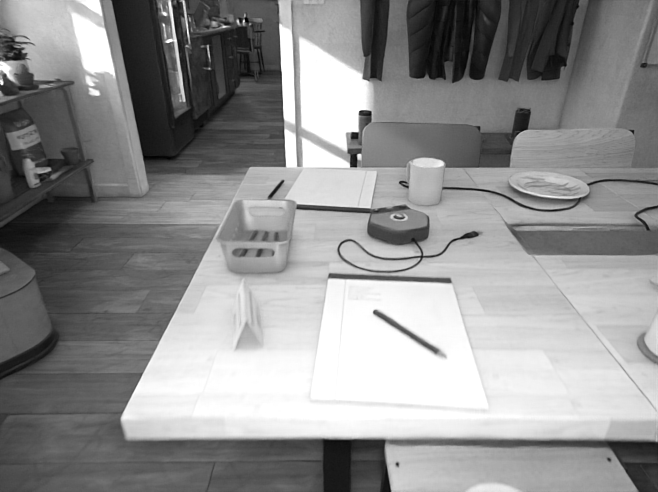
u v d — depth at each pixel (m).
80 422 1.471
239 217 0.967
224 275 0.835
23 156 2.439
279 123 5.126
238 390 0.588
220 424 0.557
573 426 0.561
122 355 1.746
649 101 2.336
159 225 2.761
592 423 0.559
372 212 1.005
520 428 0.563
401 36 2.718
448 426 0.561
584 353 0.656
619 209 1.117
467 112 2.922
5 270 1.688
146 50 3.502
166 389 0.589
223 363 0.631
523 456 0.845
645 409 0.567
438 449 0.856
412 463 0.829
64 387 1.602
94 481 1.292
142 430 0.560
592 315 0.736
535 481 0.802
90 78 2.817
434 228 1.016
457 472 0.815
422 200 1.122
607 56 2.456
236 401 0.572
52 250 2.475
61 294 2.106
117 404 1.535
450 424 0.559
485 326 0.708
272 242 0.798
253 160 3.915
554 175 1.281
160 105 3.687
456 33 2.532
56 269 2.301
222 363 0.631
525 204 1.142
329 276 0.823
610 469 0.825
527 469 0.822
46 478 1.301
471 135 1.620
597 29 2.551
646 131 2.405
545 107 2.912
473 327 0.706
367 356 0.637
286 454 1.368
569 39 2.569
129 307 2.019
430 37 2.583
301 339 0.677
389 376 0.604
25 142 2.613
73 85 2.835
